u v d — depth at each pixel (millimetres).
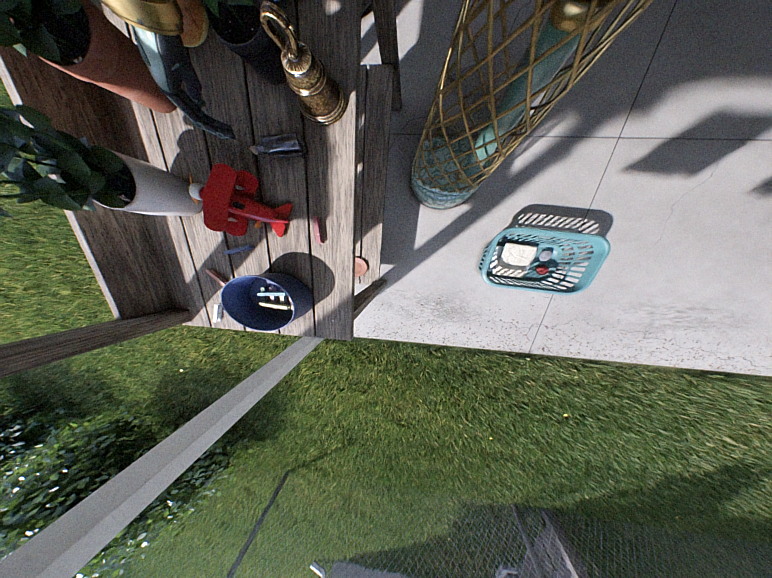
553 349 1345
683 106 867
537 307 1252
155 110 340
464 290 1260
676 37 798
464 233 1139
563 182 1007
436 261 1212
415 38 873
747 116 858
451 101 937
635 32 804
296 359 972
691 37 795
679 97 858
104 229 372
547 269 1113
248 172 339
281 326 409
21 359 284
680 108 870
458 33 318
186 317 493
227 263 438
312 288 444
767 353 1213
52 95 304
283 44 231
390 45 667
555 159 977
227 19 252
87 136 340
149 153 372
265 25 211
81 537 339
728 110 857
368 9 856
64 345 319
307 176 361
